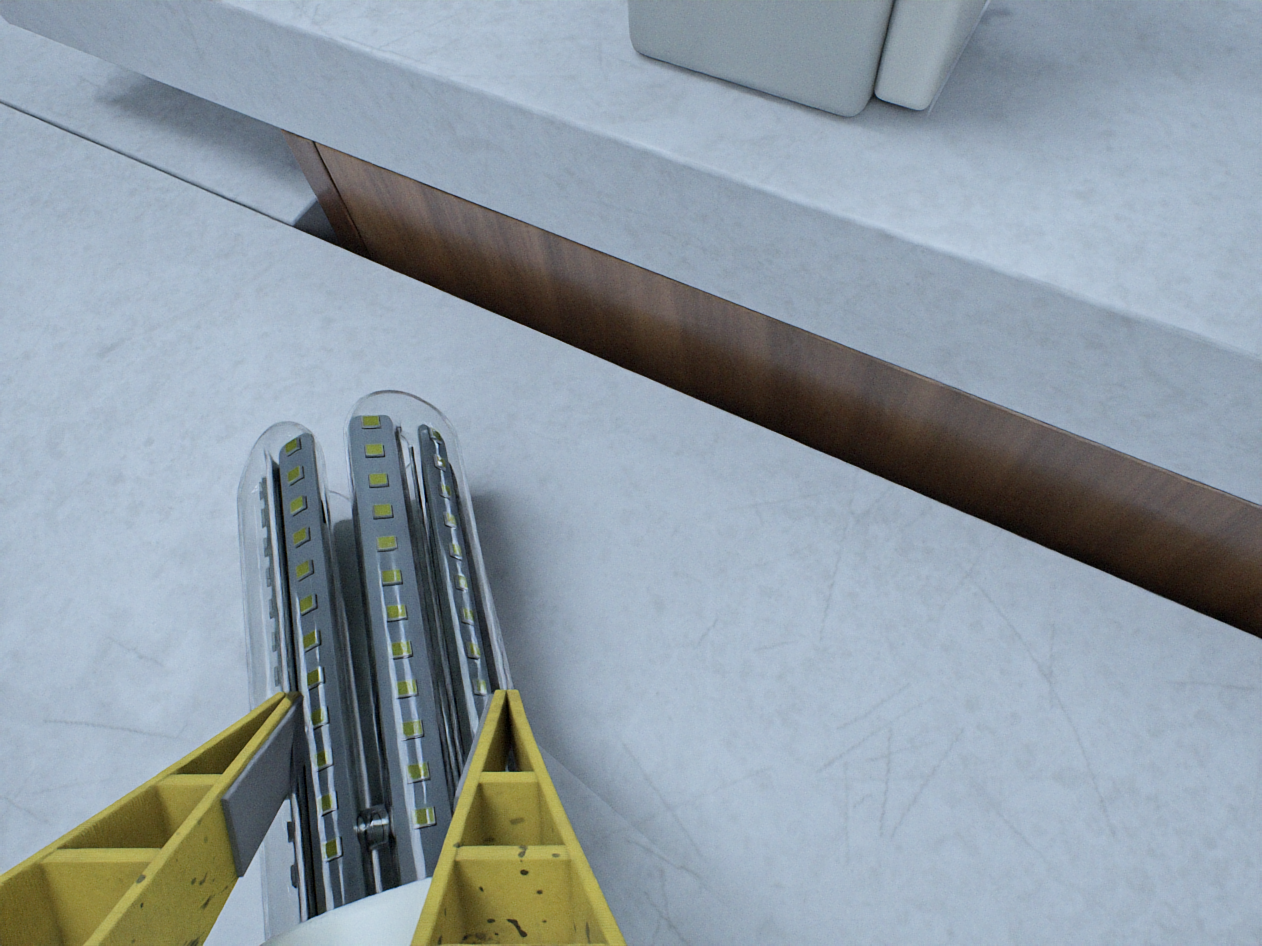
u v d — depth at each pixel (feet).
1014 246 0.501
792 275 0.590
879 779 0.581
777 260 0.584
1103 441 0.572
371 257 0.912
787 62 0.537
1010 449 0.630
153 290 0.827
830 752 0.591
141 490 0.722
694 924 0.546
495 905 0.347
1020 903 0.541
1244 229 0.497
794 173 0.539
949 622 0.629
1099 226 0.505
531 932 0.352
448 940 0.326
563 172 0.621
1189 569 0.643
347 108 0.692
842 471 0.692
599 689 0.621
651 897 0.555
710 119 0.566
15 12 0.844
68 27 0.815
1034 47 0.581
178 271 0.837
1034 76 0.568
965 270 0.508
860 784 0.580
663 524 0.679
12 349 0.802
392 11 0.641
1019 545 0.654
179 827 0.360
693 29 0.552
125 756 0.617
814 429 0.745
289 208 0.868
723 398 0.779
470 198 0.712
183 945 0.351
